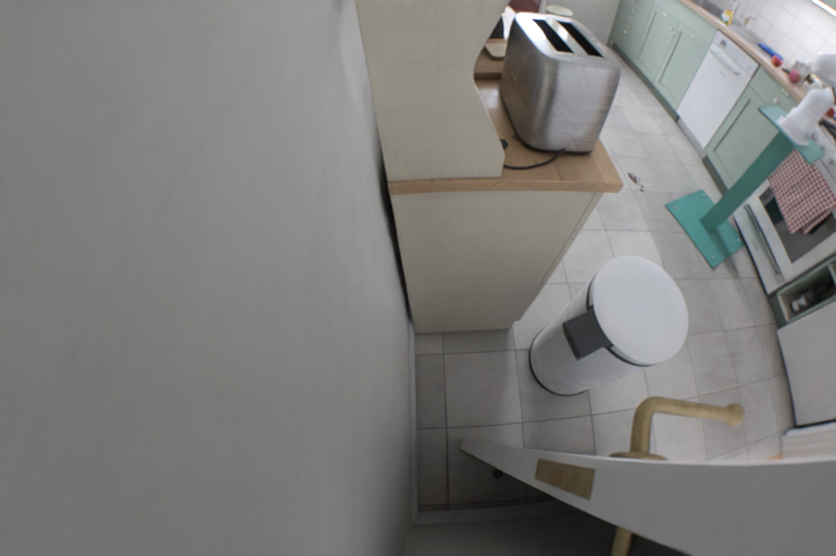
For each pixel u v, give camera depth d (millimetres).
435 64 342
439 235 701
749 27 1054
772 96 878
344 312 304
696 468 94
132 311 70
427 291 970
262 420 138
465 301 1044
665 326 665
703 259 1356
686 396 1107
